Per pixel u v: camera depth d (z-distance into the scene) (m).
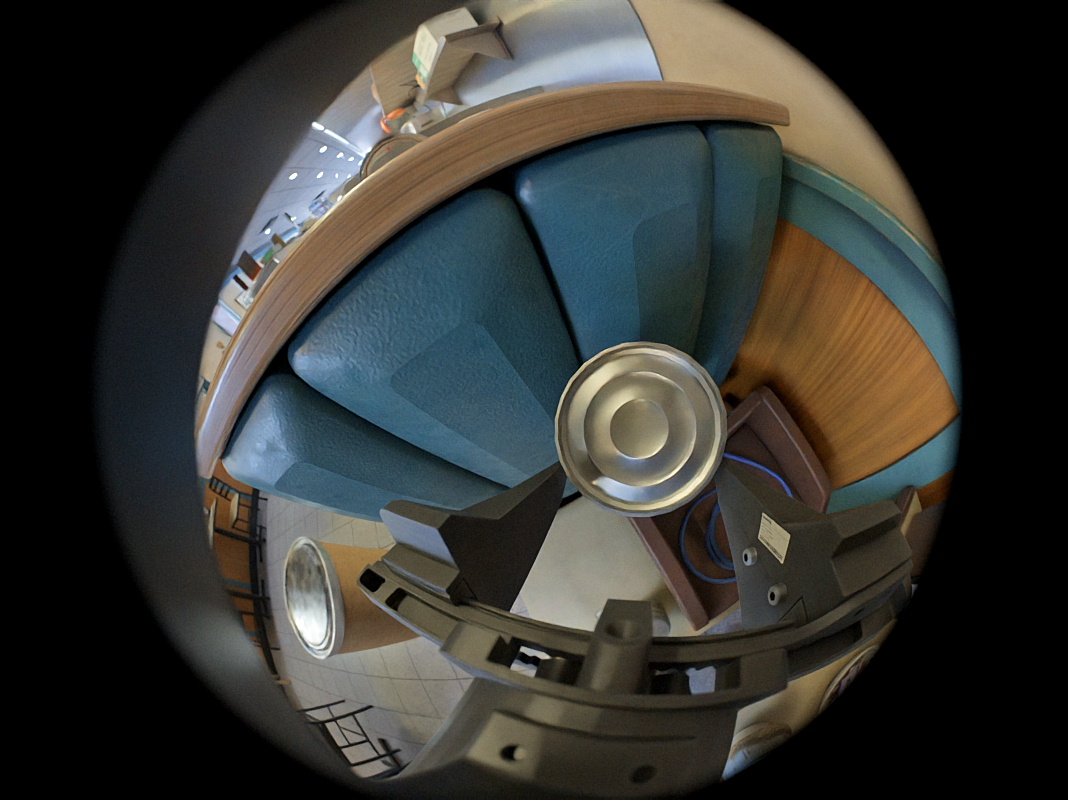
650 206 0.117
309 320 0.108
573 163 0.097
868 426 0.151
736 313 0.254
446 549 0.057
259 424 0.117
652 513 0.093
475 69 0.398
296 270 0.075
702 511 0.347
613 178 0.104
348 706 0.537
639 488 0.100
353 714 0.410
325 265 0.081
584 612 0.403
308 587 0.449
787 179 0.129
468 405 0.178
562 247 0.132
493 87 0.450
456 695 0.605
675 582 0.258
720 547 0.301
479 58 0.333
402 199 0.078
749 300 0.247
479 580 0.066
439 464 0.251
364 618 0.458
